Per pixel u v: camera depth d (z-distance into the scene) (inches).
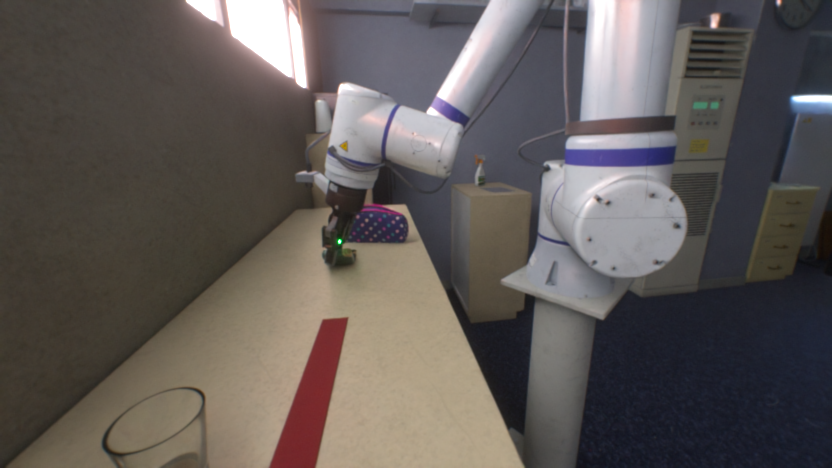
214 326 19.10
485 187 89.23
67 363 13.48
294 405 13.23
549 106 95.74
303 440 11.69
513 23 23.11
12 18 12.15
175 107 21.81
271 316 20.09
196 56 24.80
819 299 95.44
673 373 66.83
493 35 23.32
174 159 21.38
